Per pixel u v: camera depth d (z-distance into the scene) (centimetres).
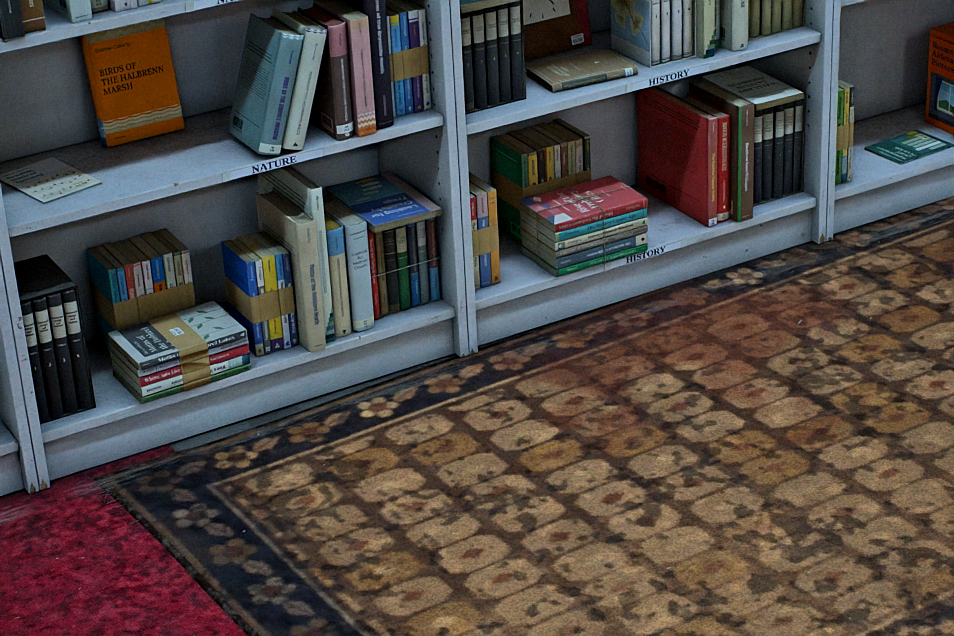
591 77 365.8
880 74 432.4
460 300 364.3
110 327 352.5
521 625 296.9
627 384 358.0
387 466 337.5
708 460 334.6
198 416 348.2
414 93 348.7
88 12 311.1
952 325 371.5
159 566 314.6
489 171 390.9
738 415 346.9
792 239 402.5
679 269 390.6
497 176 388.9
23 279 332.3
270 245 349.9
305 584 308.1
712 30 373.7
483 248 368.5
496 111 357.2
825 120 392.1
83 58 340.7
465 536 318.1
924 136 423.3
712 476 330.2
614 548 313.3
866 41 426.9
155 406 341.8
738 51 377.9
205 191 361.6
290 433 348.4
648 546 313.3
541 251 377.0
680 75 371.5
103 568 314.8
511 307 373.5
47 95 339.9
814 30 386.0
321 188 343.7
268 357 352.3
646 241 381.1
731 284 390.2
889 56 431.8
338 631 297.0
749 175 388.3
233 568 312.5
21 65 335.7
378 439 345.3
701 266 393.1
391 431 347.4
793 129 396.5
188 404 346.3
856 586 301.5
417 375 364.3
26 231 318.1
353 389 361.7
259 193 363.6
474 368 365.6
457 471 335.1
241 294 350.4
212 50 352.0
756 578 304.5
